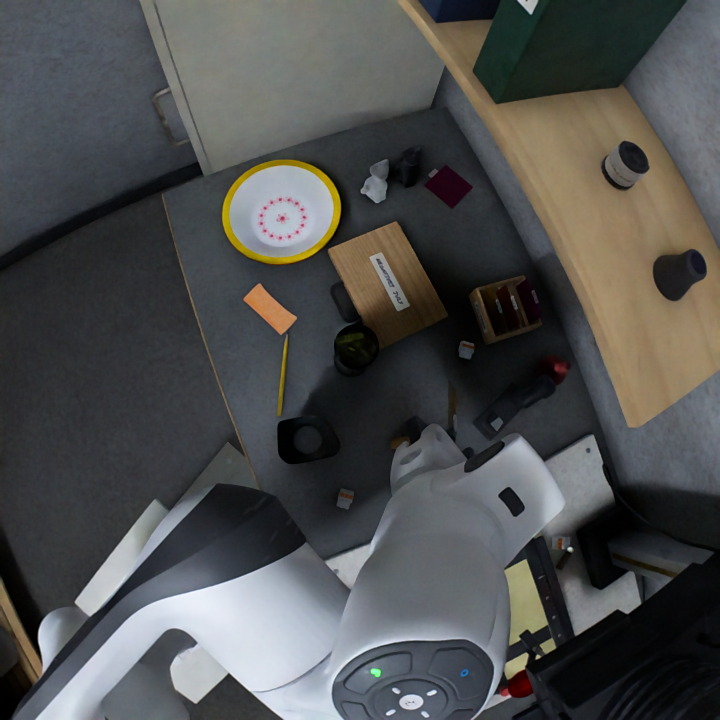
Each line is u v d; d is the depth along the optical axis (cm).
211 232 88.4
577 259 42.8
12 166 122.5
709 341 42.7
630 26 34.6
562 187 44.2
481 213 93.5
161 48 56.3
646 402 40.7
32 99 102.1
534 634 74.2
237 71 68.8
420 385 86.1
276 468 81.5
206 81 68.0
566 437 86.3
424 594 18.6
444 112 97.8
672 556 57.4
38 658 120.7
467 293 90.0
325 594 24.0
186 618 21.1
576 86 45.8
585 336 83.9
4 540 150.6
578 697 34.3
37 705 15.7
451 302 89.4
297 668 21.0
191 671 77.1
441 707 15.8
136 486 162.0
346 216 91.0
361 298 83.5
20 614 144.3
